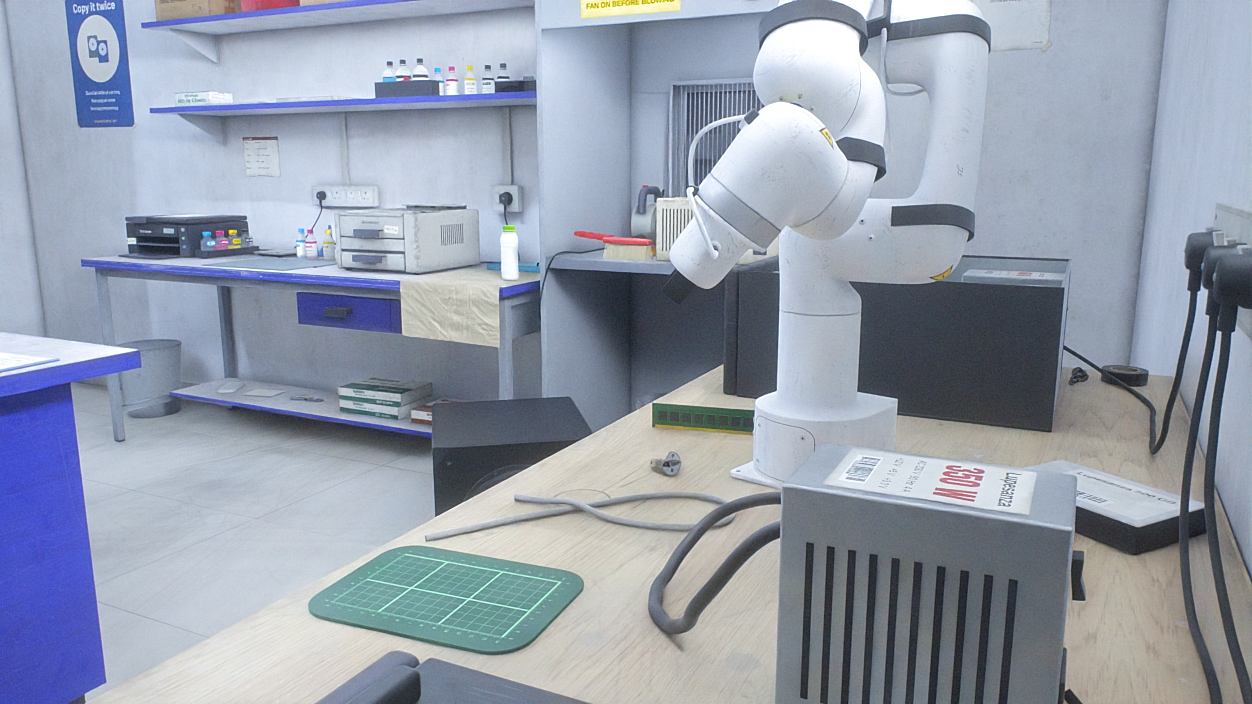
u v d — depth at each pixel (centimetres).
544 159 269.7
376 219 311.2
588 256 278.4
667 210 259.7
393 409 354.9
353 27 366.2
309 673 58.3
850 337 89.6
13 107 468.4
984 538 44.4
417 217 304.4
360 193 375.0
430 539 78.6
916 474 49.9
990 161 271.0
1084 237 263.5
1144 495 82.1
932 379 116.0
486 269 326.2
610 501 86.8
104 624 229.2
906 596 46.6
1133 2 248.4
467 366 370.2
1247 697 52.6
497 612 65.6
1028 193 268.0
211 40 398.1
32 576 176.4
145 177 436.0
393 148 367.8
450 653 60.6
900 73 88.6
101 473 342.5
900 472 50.2
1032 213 268.4
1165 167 200.4
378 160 372.2
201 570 259.9
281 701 55.2
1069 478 49.4
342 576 72.1
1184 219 149.8
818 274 88.0
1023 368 111.0
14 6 457.0
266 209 404.6
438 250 315.8
